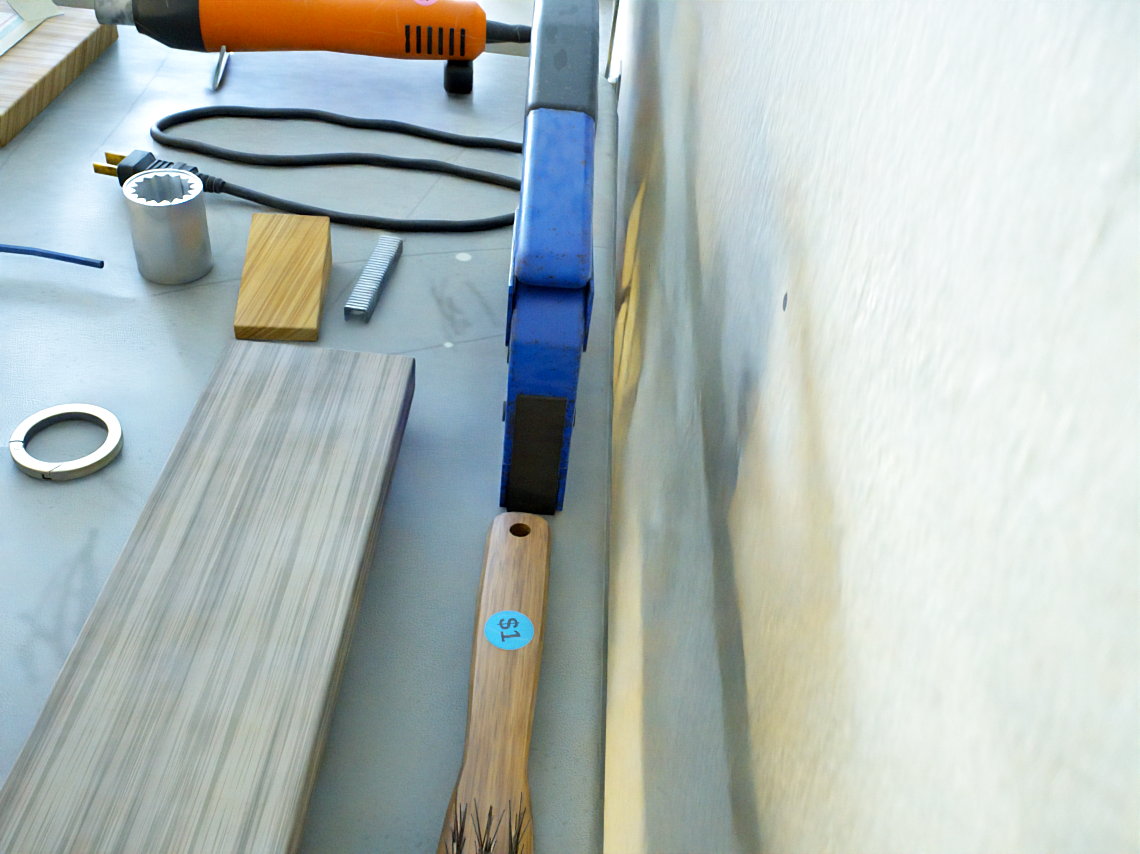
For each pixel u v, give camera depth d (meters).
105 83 0.705
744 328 0.482
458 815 0.329
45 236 0.566
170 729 0.318
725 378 0.519
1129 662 0.153
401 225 0.600
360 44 0.709
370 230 0.602
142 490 0.437
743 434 0.459
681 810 0.524
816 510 0.329
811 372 0.352
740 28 0.582
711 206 0.627
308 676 0.338
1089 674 0.163
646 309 0.991
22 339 0.501
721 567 0.481
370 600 0.407
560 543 0.438
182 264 0.540
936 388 0.239
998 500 0.201
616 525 1.093
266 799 0.304
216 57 0.751
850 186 0.327
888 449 0.267
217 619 0.351
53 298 0.527
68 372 0.487
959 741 0.208
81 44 0.706
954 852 0.205
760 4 0.524
